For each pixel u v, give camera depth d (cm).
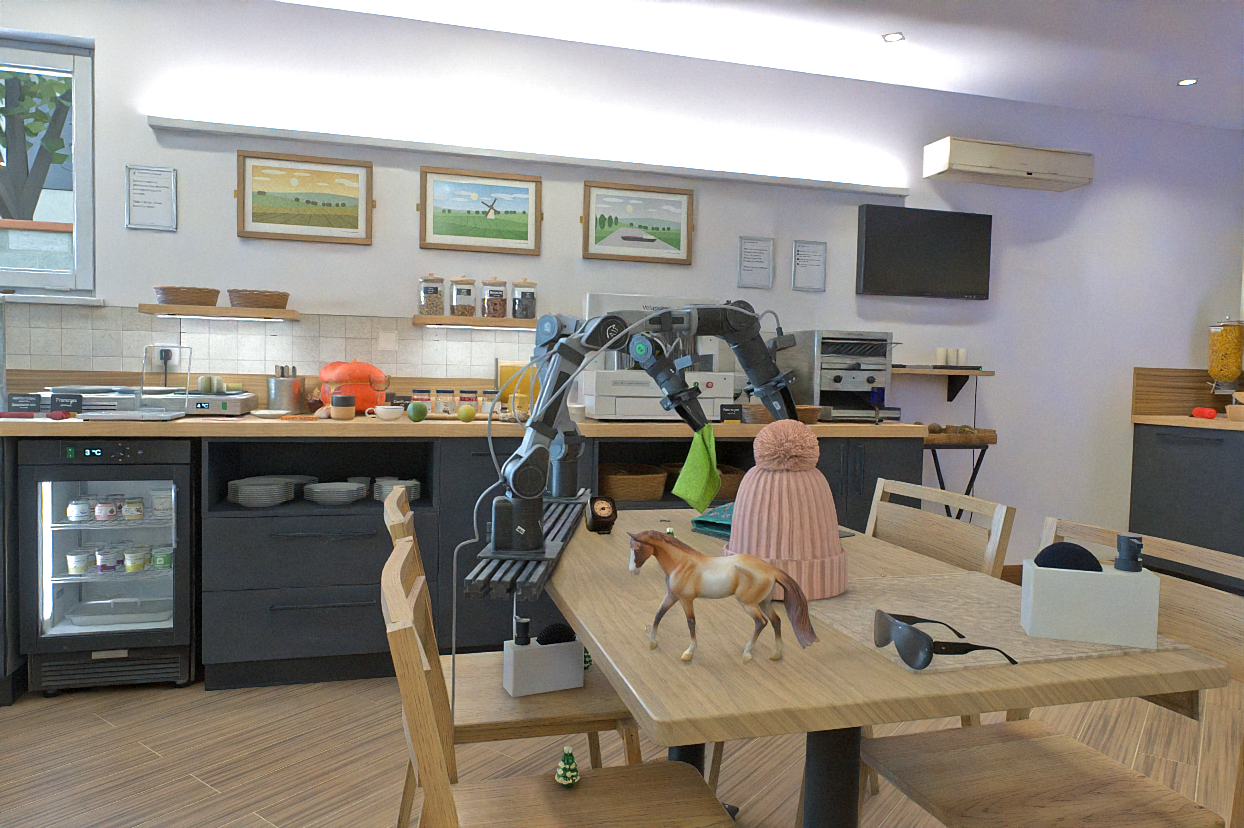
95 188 323.8
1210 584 416.8
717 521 176.2
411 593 115.1
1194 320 463.5
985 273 417.2
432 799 84.1
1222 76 384.8
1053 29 337.8
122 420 264.3
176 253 322.4
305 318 335.9
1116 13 321.8
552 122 359.9
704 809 120.1
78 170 320.0
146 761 225.7
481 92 351.0
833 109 396.3
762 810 207.7
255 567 272.8
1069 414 443.2
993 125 421.2
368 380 312.5
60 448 256.5
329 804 205.8
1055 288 436.7
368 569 282.6
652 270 375.6
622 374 310.3
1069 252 438.0
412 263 346.8
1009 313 429.5
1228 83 393.5
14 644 261.1
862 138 401.3
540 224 358.7
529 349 361.5
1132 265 449.8
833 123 396.6
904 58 372.0
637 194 370.7
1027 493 438.3
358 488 291.5
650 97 371.3
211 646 270.3
